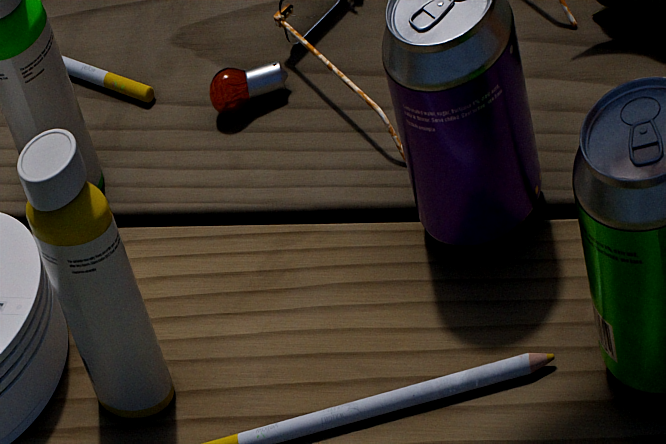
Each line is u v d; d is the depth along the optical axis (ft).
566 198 3.087
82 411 3.206
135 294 2.993
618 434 2.765
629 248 2.565
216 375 3.139
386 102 3.389
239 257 3.289
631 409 2.783
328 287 3.165
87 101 3.717
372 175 3.288
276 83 3.477
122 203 3.493
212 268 3.298
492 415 2.873
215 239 3.340
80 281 2.958
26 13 3.285
